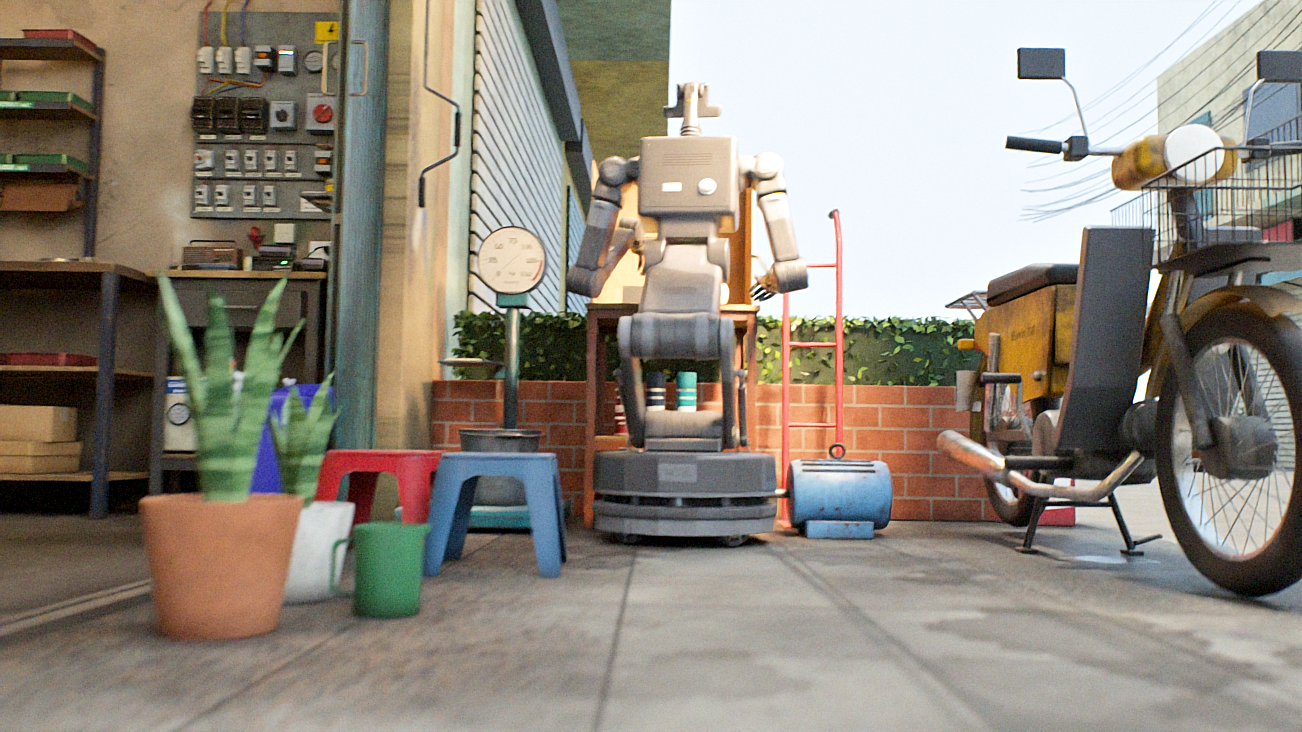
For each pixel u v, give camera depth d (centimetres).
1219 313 196.3
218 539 137.8
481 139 459.0
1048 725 102.6
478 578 203.8
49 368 332.7
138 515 347.6
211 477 144.0
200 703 106.3
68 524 310.0
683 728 99.6
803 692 114.7
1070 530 340.2
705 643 141.6
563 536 230.9
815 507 300.0
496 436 311.1
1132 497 581.0
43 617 153.2
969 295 318.7
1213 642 147.6
